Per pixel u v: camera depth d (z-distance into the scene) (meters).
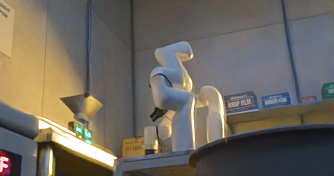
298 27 3.807
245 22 3.985
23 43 2.507
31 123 1.245
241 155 0.903
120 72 3.885
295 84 3.623
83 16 3.330
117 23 4.002
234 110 3.501
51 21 2.853
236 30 3.983
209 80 3.911
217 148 0.955
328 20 3.742
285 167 0.849
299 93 3.617
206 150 0.980
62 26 2.986
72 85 2.993
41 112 2.575
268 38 3.863
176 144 1.754
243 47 3.911
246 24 3.975
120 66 3.908
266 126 3.615
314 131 0.870
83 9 3.350
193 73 3.984
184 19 4.201
